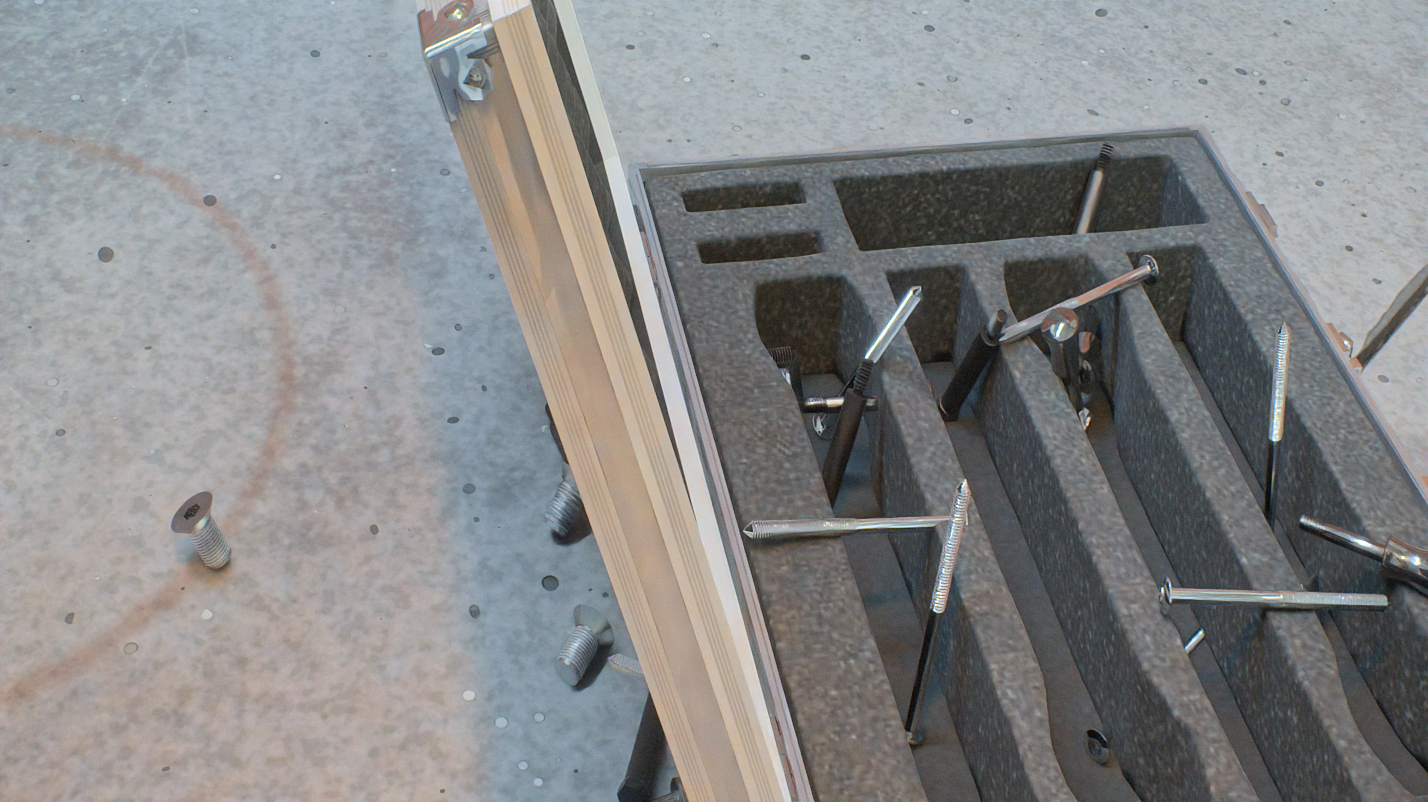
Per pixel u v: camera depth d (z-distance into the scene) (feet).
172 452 3.068
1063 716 2.775
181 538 2.943
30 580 2.865
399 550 2.957
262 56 3.840
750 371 2.978
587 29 3.987
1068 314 2.974
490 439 3.137
